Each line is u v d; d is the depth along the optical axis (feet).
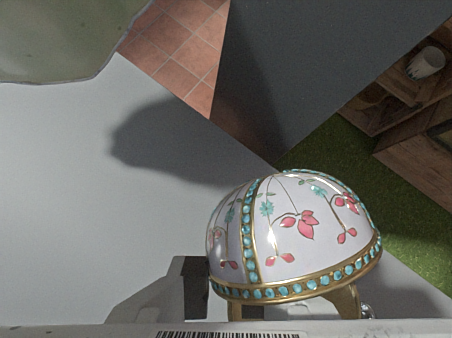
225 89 1.335
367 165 4.576
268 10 0.811
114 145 1.380
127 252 1.262
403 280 1.456
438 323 0.189
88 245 1.242
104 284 1.213
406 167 4.282
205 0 4.829
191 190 1.387
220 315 1.260
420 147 3.781
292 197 0.252
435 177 4.073
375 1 0.616
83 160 1.335
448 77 3.448
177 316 0.291
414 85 3.693
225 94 1.375
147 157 1.392
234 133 1.703
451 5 0.539
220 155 1.462
